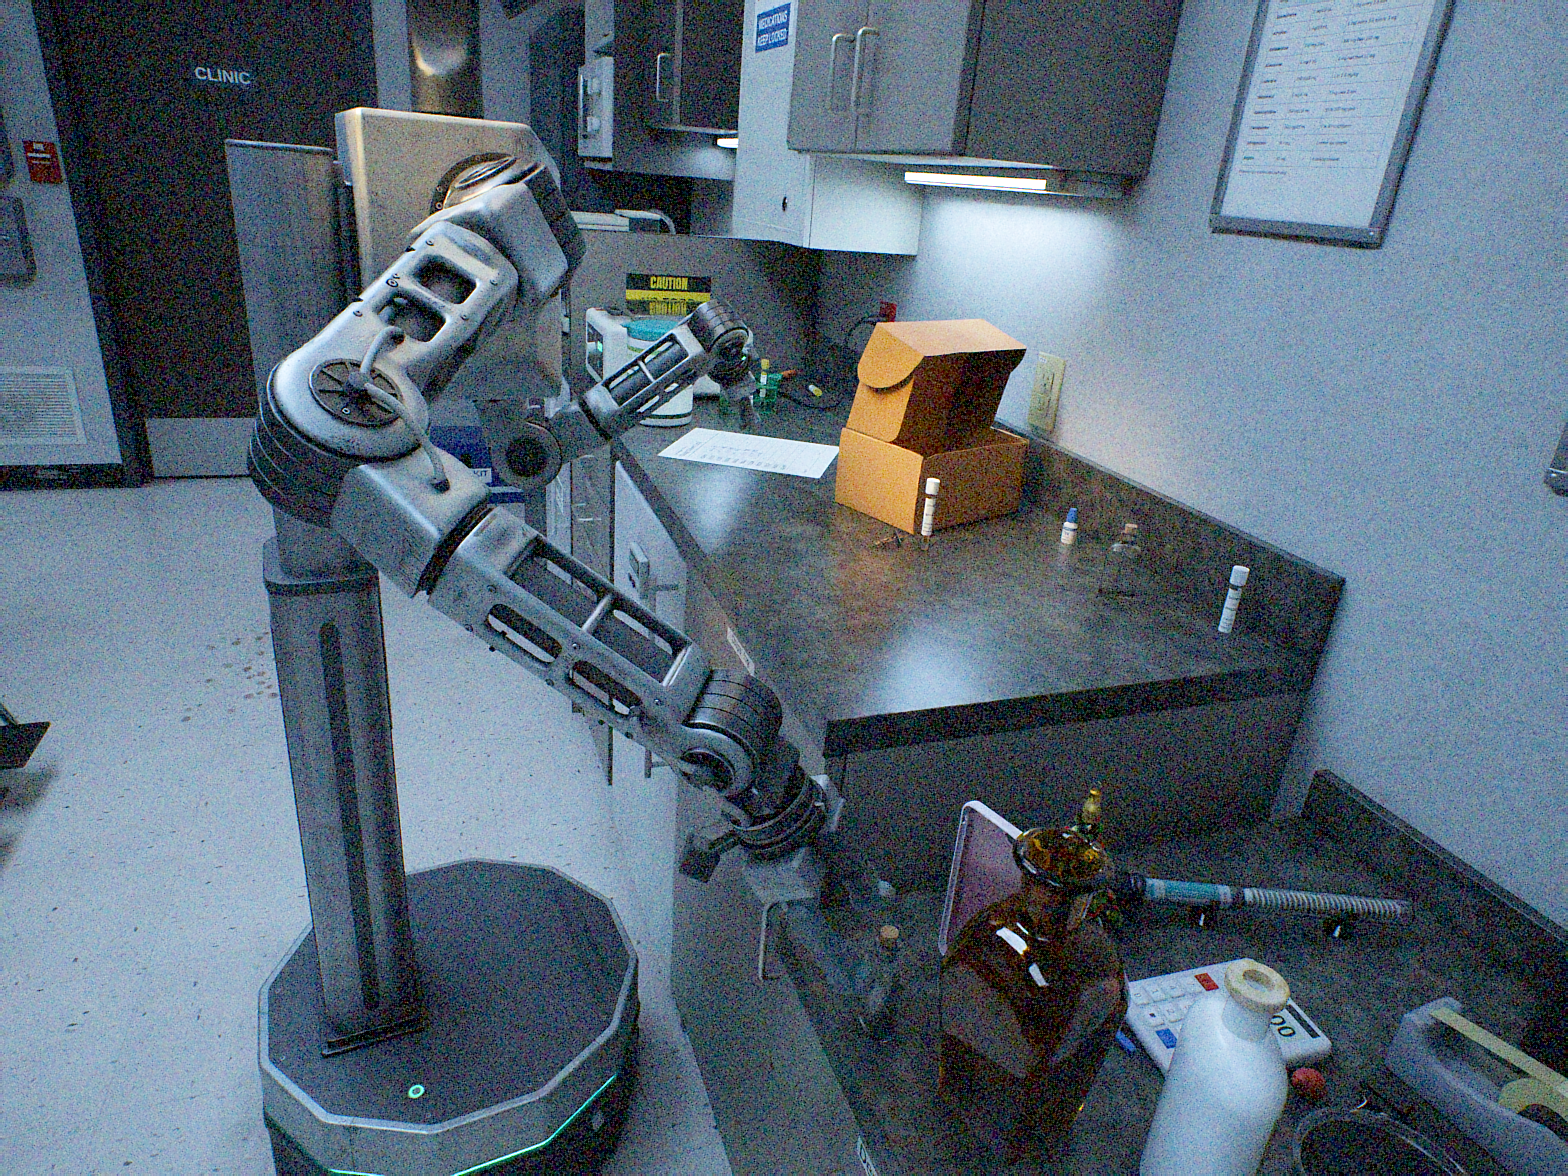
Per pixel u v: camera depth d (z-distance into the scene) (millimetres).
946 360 1500
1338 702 1071
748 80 2044
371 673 1106
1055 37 1178
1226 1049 585
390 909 1230
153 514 3666
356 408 582
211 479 4086
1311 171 1055
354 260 965
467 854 2040
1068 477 1467
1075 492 1454
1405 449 979
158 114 3564
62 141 3421
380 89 3696
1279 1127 721
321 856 1161
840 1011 789
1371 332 1006
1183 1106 609
